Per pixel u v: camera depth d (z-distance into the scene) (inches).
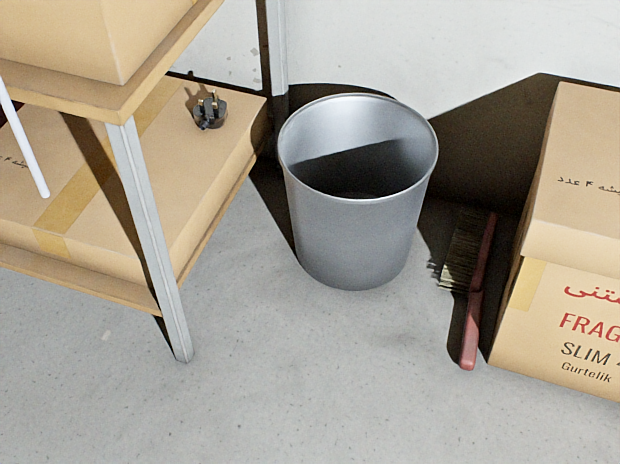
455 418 35.86
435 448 34.82
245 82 44.75
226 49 43.32
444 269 40.72
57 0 23.84
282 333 39.44
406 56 39.11
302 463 34.43
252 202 46.24
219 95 42.77
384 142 41.39
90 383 37.55
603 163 30.95
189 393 37.06
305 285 41.64
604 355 33.85
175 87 43.35
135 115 41.61
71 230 35.65
